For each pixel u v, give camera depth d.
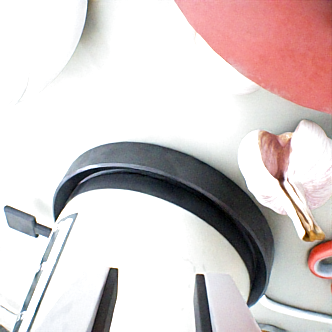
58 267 0.277
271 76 0.114
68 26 0.209
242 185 0.309
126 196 0.296
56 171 0.370
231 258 0.298
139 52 0.265
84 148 0.339
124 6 0.247
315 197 0.243
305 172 0.235
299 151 0.233
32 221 0.354
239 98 0.263
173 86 0.273
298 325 0.404
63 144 0.344
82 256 0.274
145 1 0.241
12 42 0.185
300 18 0.100
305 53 0.106
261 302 0.381
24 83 0.201
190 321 0.260
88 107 0.309
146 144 0.309
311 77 0.110
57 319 0.071
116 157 0.306
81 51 0.279
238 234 0.309
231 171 0.304
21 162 0.378
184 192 0.300
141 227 0.280
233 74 0.186
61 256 0.283
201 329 0.077
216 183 0.298
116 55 0.272
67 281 0.265
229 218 0.312
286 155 0.251
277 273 0.361
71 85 0.300
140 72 0.274
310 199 0.244
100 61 0.279
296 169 0.235
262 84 0.117
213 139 0.290
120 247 0.272
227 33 0.110
